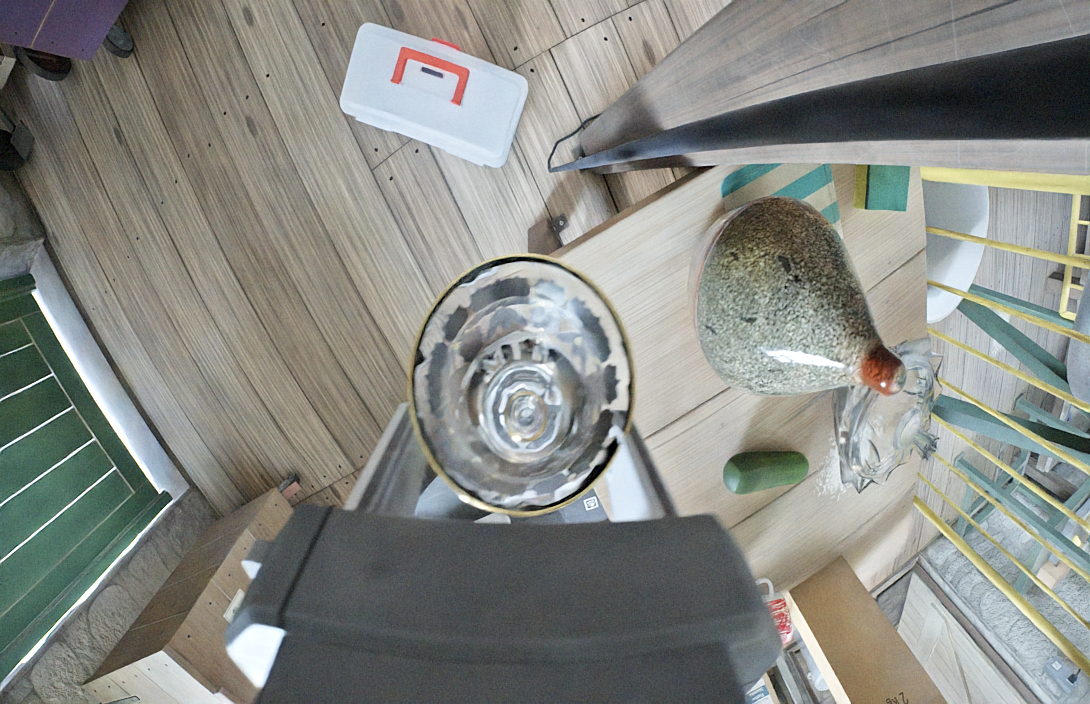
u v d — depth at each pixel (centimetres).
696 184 34.4
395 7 75.4
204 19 69.1
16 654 49.8
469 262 97.5
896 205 33.2
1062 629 89.7
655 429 43.0
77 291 91.0
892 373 16.4
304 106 80.9
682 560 6.2
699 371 41.0
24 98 64.5
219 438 111.1
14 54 49.7
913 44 9.1
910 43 9.1
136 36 66.7
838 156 15.8
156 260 89.0
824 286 20.9
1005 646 103.4
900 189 32.6
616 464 12.1
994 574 37.3
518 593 5.6
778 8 14.7
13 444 68.7
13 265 73.9
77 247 83.5
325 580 5.2
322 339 101.8
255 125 80.8
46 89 65.4
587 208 94.7
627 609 5.4
